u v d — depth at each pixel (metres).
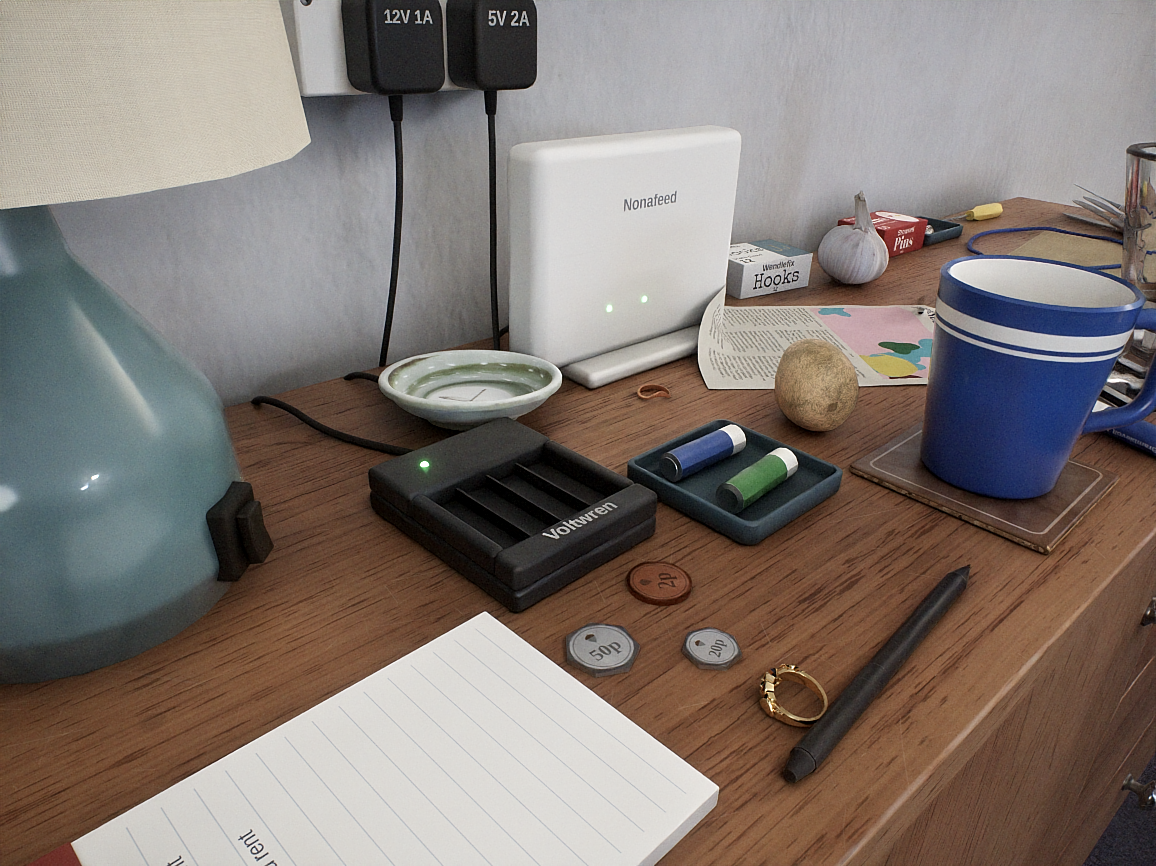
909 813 0.254
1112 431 0.454
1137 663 0.573
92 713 0.264
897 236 0.775
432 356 0.479
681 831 0.228
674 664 0.292
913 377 0.525
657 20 0.593
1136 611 0.478
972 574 0.344
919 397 0.500
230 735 0.258
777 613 0.318
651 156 0.482
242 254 0.457
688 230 0.527
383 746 0.246
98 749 0.251
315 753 0.243
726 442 0.407
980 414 0.371
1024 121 1.047
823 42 0.726
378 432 0.438
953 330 0.370
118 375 0.267
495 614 0.312
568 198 0.452
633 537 0.349
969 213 0.924
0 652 0.260
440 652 0.282
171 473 0.274
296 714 0.266
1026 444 0.369
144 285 0.429
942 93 0.890
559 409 0.470
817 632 0.309
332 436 0.428
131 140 0.195
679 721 0.268
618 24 0.571
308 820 0.224
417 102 0.493
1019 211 0.984
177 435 0.277
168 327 0.445
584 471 0.373
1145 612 0.502
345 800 0.229
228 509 0.294
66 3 0.179
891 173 0.879
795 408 0.439
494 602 0.318
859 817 0.239
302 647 0.293
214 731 0.259
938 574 0.343
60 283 0.261
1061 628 0.316
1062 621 0.319
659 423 0.458
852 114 0.793
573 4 0.541
